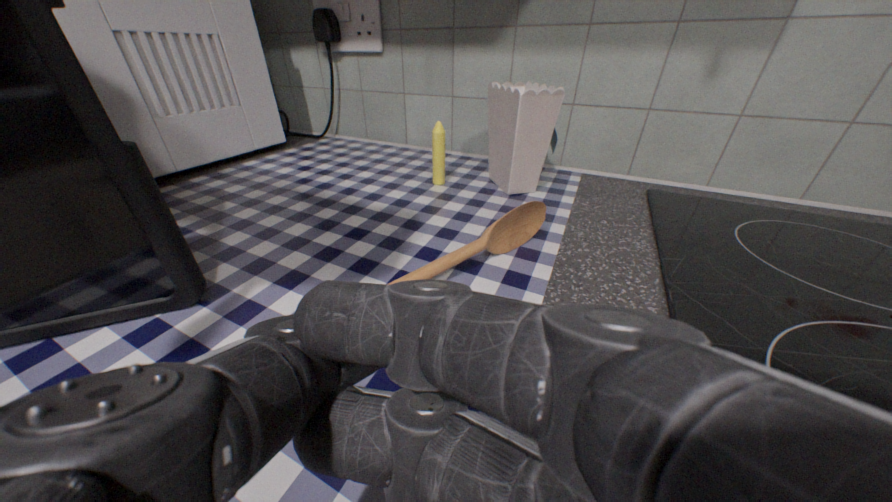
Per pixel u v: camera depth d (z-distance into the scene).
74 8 0.345
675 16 0.373
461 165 0.531
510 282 0.265
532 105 0.351
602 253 0.304
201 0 0.445
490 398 0.053
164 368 0.052
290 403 0.066
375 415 0.076
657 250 0.308
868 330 0.213
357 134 0.672
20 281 0.191
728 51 0.367
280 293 0.253
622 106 0.438
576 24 0.418
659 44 0.391
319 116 0.696
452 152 0.589
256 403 0.058
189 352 0.203
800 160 0.383
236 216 0.369
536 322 0.053
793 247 0.302
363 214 0.373
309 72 0.652
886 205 0.368
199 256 0.298
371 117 0.635
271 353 0.068
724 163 0.417
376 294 0.075
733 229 0.332
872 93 0.334
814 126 0.364
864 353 0.197
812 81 0.349
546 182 0.463
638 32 0.394
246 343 0.070
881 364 0.190
